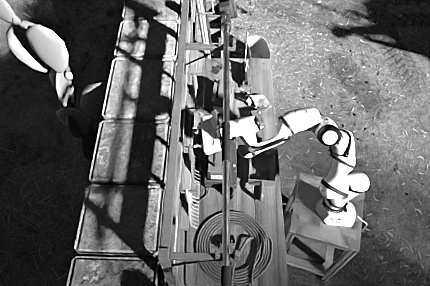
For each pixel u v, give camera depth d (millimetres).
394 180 3295
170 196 1641
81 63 4010
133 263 1927
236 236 2184
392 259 2952
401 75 3903
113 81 2537
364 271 2905
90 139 3236
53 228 3084
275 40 4169
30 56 2668
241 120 1912
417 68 3948
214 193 2321
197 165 2421
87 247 1970
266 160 2432
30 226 3057
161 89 2500
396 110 3677
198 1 2903
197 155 2458
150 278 1889
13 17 2575
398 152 3438
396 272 2902
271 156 2440
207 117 2003
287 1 4493
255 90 2728
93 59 4039
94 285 1873
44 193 3251
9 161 3370
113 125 2357
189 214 2051
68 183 3265
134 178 2169
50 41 2389
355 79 3877
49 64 2568
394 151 3444
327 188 2034
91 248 1967
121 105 2435
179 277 2070
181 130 2079
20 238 3051
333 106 3700
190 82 2533
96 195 2118
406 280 2871
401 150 3448
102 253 1957
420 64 3976
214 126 1843
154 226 2025
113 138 2308
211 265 2089
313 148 3466
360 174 2072
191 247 2153
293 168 3362
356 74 3911
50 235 3063
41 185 3290
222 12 2207
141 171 2192
